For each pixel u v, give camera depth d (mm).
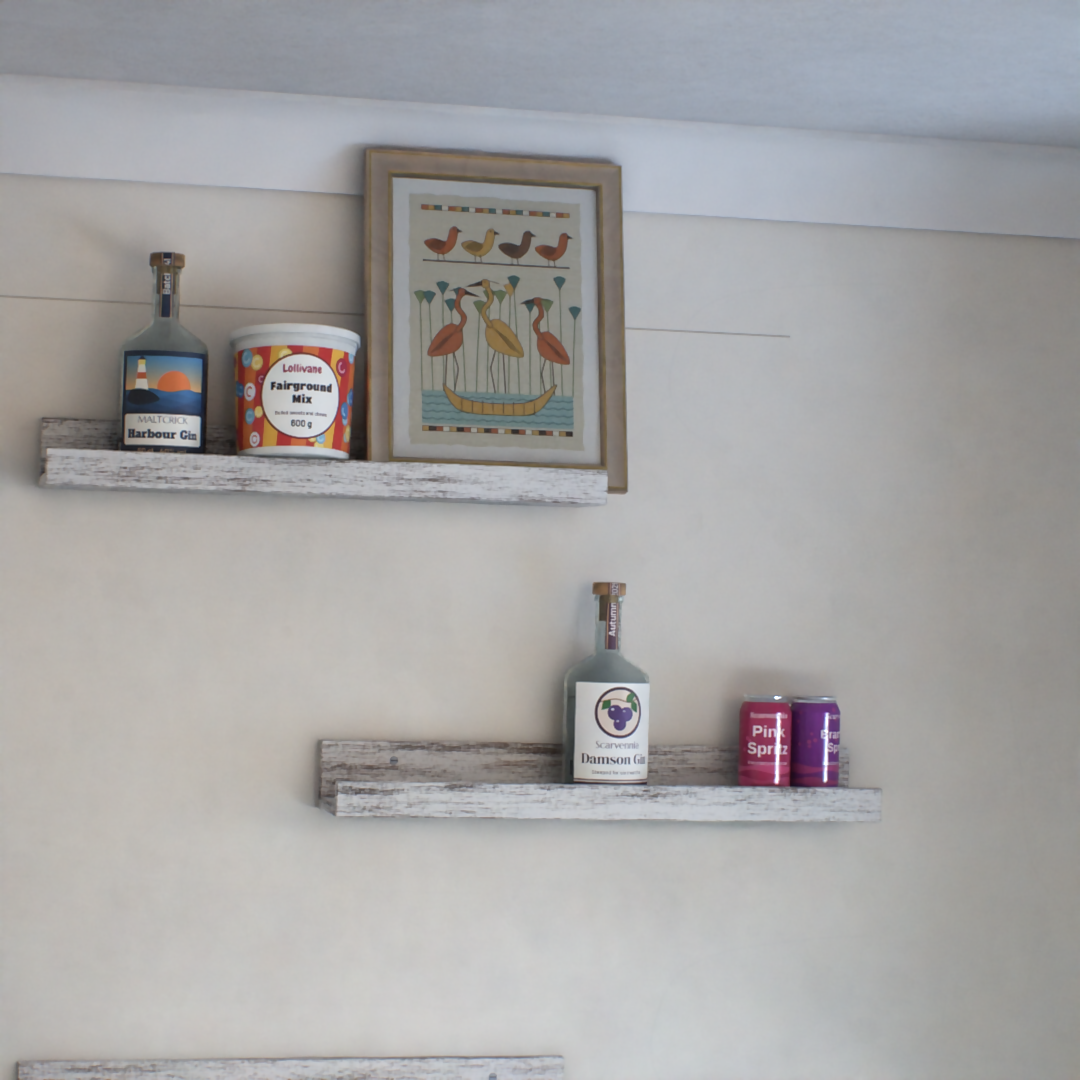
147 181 2824
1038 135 2902
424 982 2888
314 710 2865
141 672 2825
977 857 3028
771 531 2979
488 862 2905
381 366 2808
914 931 3011
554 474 2807
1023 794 3042
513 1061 2896
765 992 2972
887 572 3009
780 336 2984
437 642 2895
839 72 2589
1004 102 2719
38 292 2806
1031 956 3041
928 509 3020
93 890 2811
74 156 2806
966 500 3031
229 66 2646
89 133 2800
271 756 2854
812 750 2903
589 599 2933
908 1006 3008
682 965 2951
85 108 2778
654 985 2944
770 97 2728
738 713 2969
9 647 2795
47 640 2804
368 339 2808
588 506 2891
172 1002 2828
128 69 2677
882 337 3011
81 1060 2802
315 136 2844
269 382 2735
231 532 2848
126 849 2819
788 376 2986
